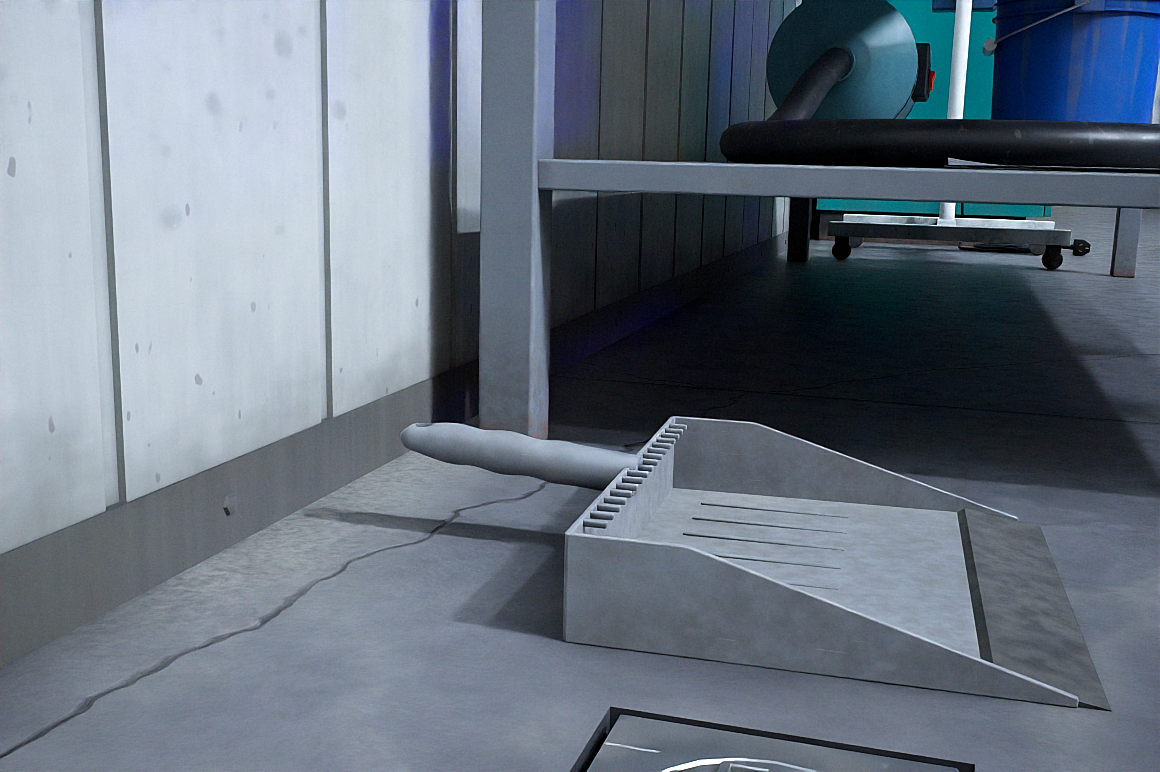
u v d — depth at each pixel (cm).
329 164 68.5
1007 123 91.3
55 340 48.2
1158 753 42.0
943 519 67.6
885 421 95.1
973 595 55.5
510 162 79.2
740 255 212.1
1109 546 64.9
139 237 52.8
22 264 46.2
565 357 115.2
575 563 49.6
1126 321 161.5
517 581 57.4
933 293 191.1
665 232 153.5
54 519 49.0
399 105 76.6
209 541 59.6
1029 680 45.6
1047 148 90.4
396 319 78.6
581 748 41.3
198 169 56.6
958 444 87.8
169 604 53.5
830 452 70.4
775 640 47.9
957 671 46.3
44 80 46.6
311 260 67.4
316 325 68.5
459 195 87.3
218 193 58.3
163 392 55.3
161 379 55.1
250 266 61.5
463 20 85.5
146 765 39.5
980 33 295.5
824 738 42.5
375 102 73.4
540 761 40.4
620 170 77.6
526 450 61.3
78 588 50.5
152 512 55.0
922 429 92.5
